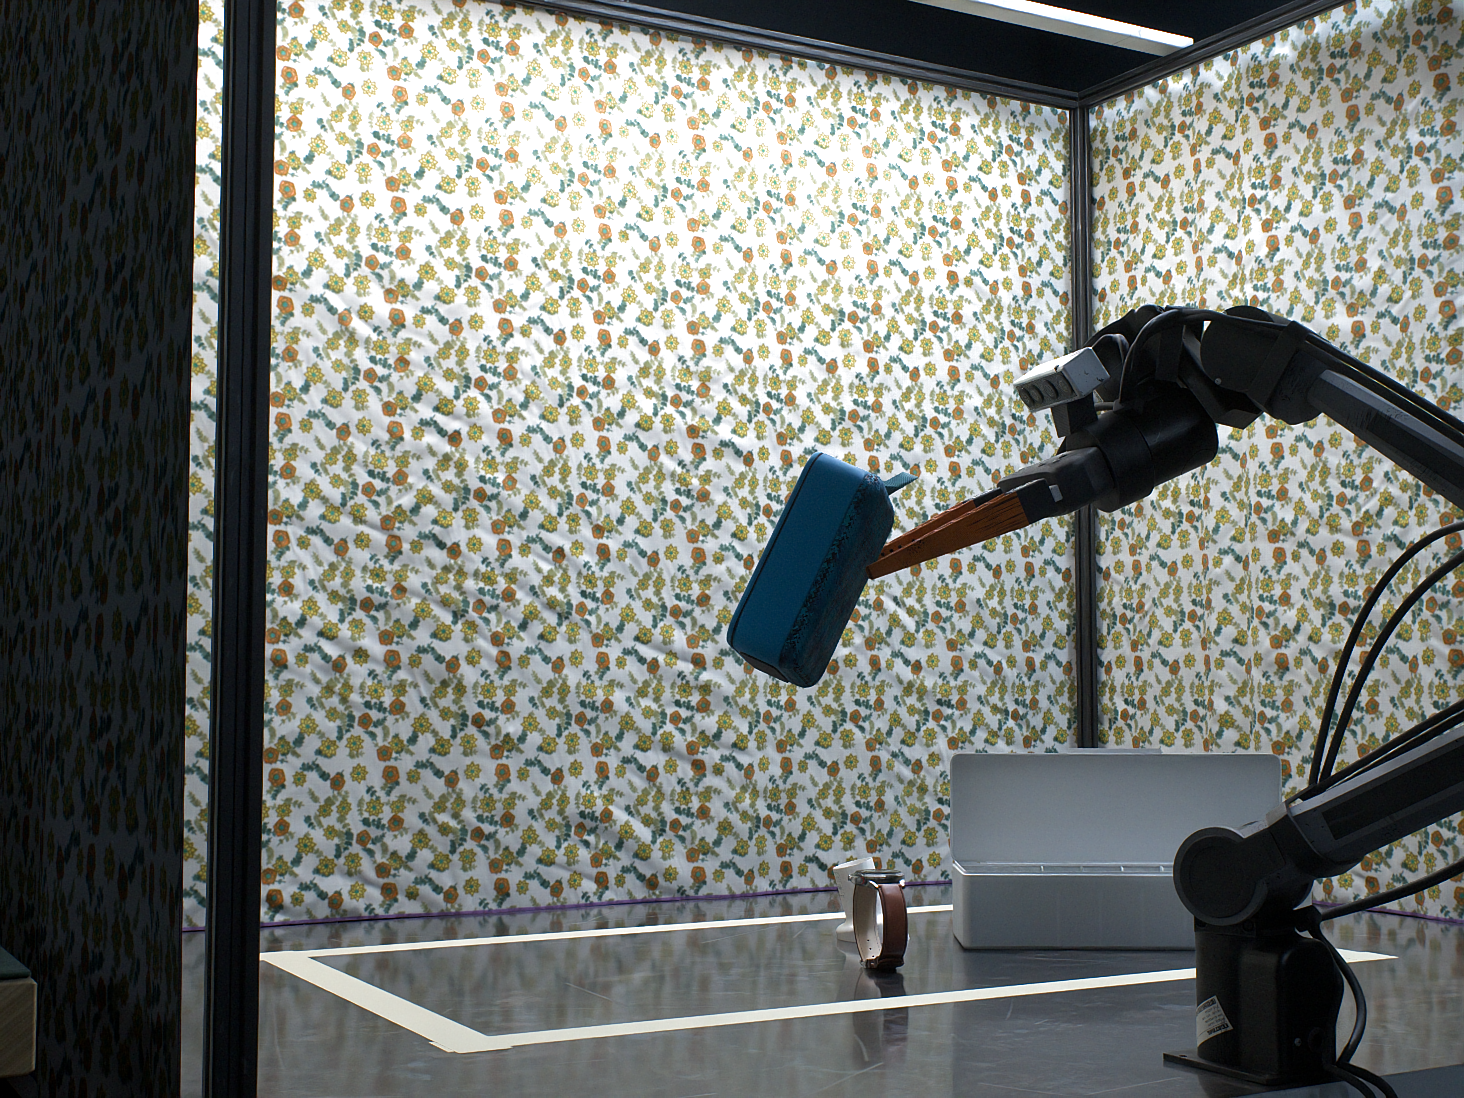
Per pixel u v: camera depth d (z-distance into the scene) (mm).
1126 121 2430
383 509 1993
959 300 2384
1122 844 1841
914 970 1602
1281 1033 1151
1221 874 1182
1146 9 3338
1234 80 2262
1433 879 1228
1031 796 1844
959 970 1602
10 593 1282
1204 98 2300
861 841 2258
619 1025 1341
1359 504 2068
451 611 2015
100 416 1024
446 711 2005
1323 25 2138
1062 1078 1161
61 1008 1031
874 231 2326
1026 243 2450
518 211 2084
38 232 1262
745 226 2230
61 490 1086
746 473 2208
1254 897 1168
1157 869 1834
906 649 2316
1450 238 1973
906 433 2336
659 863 2126
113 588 983
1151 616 2351
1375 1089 1166
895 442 2326
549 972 1591
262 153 853
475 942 1776
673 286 2183
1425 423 1105
